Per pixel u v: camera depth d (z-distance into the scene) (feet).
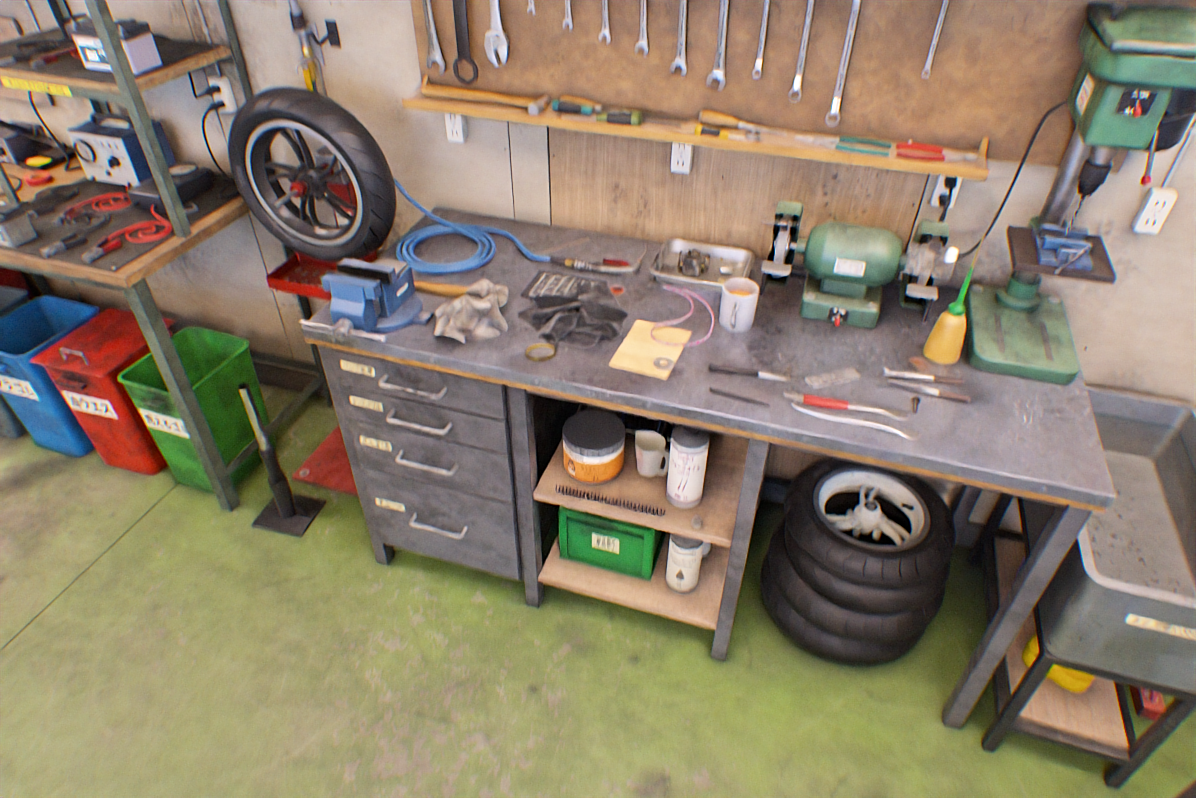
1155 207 5.246
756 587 7.237
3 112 8.147
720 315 5.617
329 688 6.417
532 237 6.693
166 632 6.824
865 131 5.525
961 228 5.802
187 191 7.058
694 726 6.185
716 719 6.232
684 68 5.569
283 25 6.531
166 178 6.298
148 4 6.819
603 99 5.973
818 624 6.333
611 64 5.793
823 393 5.044
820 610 6.272
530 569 6.704
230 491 7.832
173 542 7.606
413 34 6.218
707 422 4.947
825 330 5.614
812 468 6.655
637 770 5.912
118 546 7.565
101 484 8.210
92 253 6.260
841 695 6.406
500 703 6.321
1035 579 5.010
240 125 6.216
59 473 8.332
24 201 7.085
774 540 6.830
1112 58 4.137
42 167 7.586
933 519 6.189
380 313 5.519
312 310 8.517
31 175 7.400
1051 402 4.992
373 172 6.172
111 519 7.833
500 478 5.990
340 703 6.315
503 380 5.296
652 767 5.931
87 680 6.472
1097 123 4.350
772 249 5.928
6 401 8.238
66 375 7.530
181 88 7.252
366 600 7.090
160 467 8.326
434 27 5.957
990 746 6.020
